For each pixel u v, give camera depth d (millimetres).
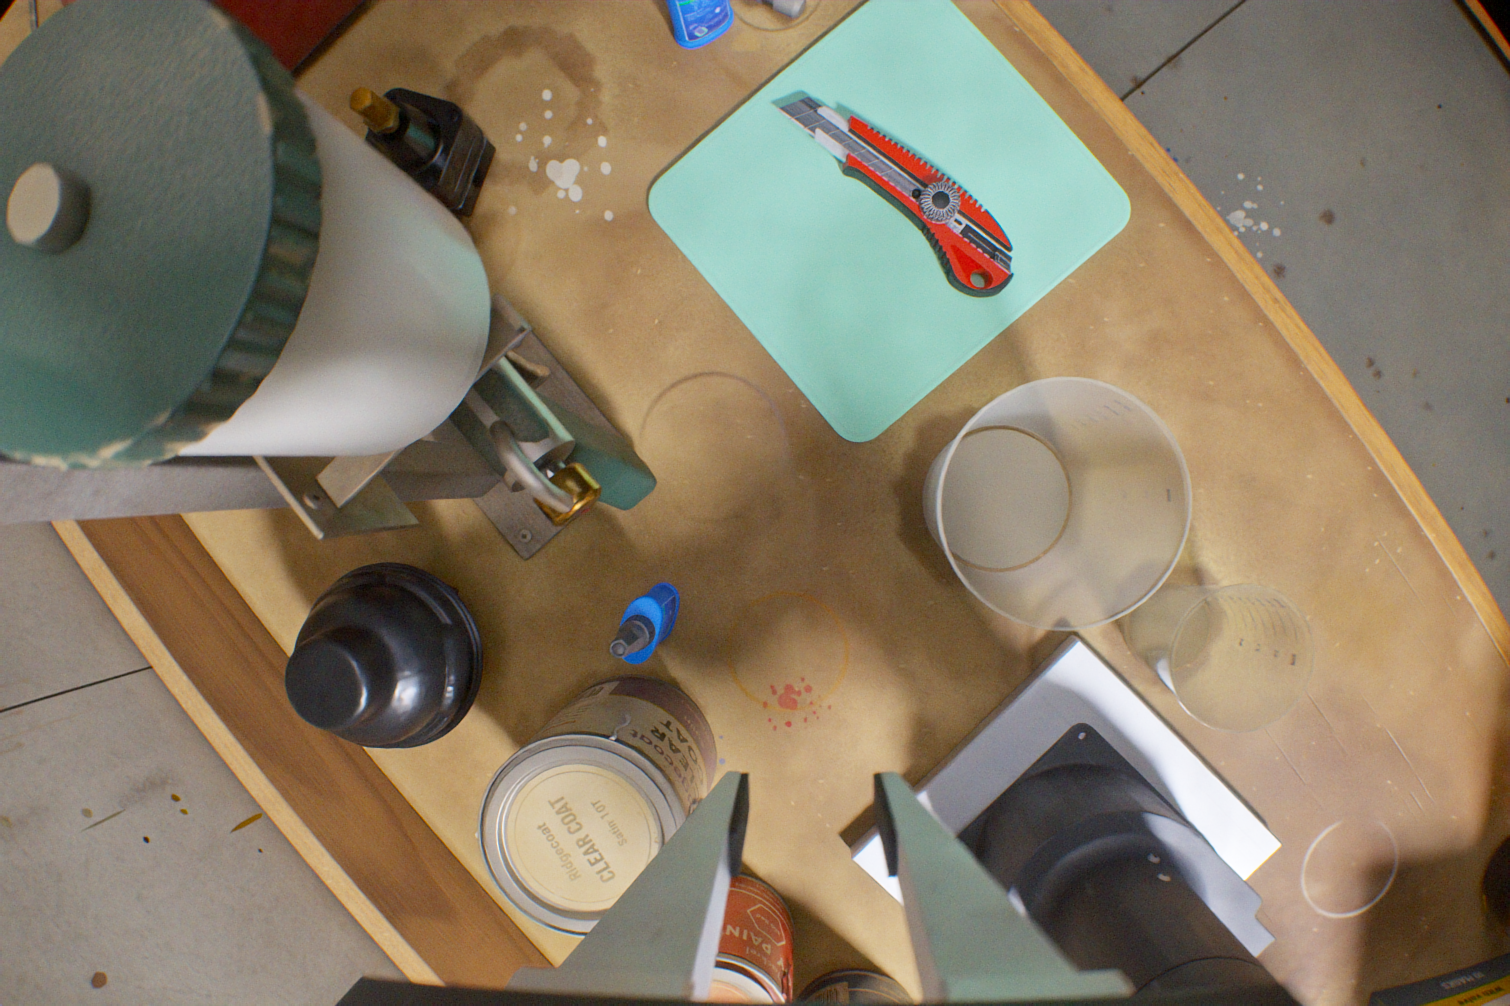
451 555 496
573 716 408
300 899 404
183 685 421
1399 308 1265
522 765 374
